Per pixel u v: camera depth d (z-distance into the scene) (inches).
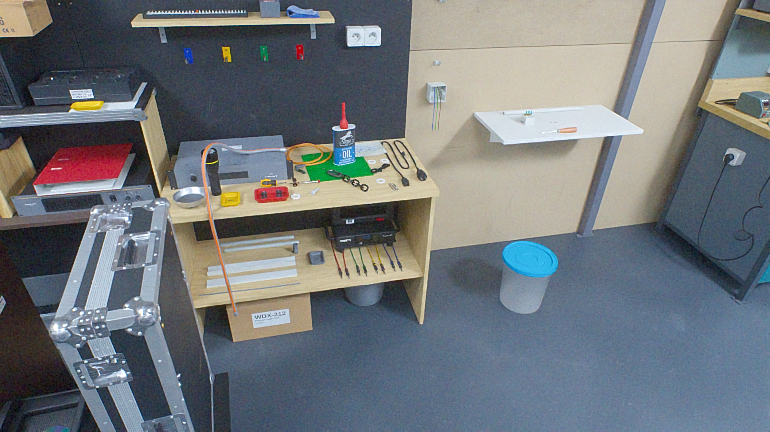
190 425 52.65
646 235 124.64
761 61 104.66
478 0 86.60
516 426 77.94
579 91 102.02
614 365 88.93
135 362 45.22
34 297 93.35
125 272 47.18
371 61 84.86
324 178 79.87
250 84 82.05
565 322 97.73
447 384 84.32
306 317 91.80
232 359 87.44
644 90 105.86
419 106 95.10
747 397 83.94
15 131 70.53
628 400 82.70
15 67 65.96
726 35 100.10
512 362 88.80
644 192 122.97
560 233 123.77
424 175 79.69
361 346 90.89
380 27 82.07
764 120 97.66
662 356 91.07
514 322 97.30
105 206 56.65
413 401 81.25
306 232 99.67
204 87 80.53
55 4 69.44
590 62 98.88
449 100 95.94
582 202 119.70
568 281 108.43
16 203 70.72
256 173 77.44
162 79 78.30
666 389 84.83
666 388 85.01
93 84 67.69
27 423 57.90
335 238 92.87
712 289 107.63
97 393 45.76
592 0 91.74
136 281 46.15
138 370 45.84
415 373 86.07
